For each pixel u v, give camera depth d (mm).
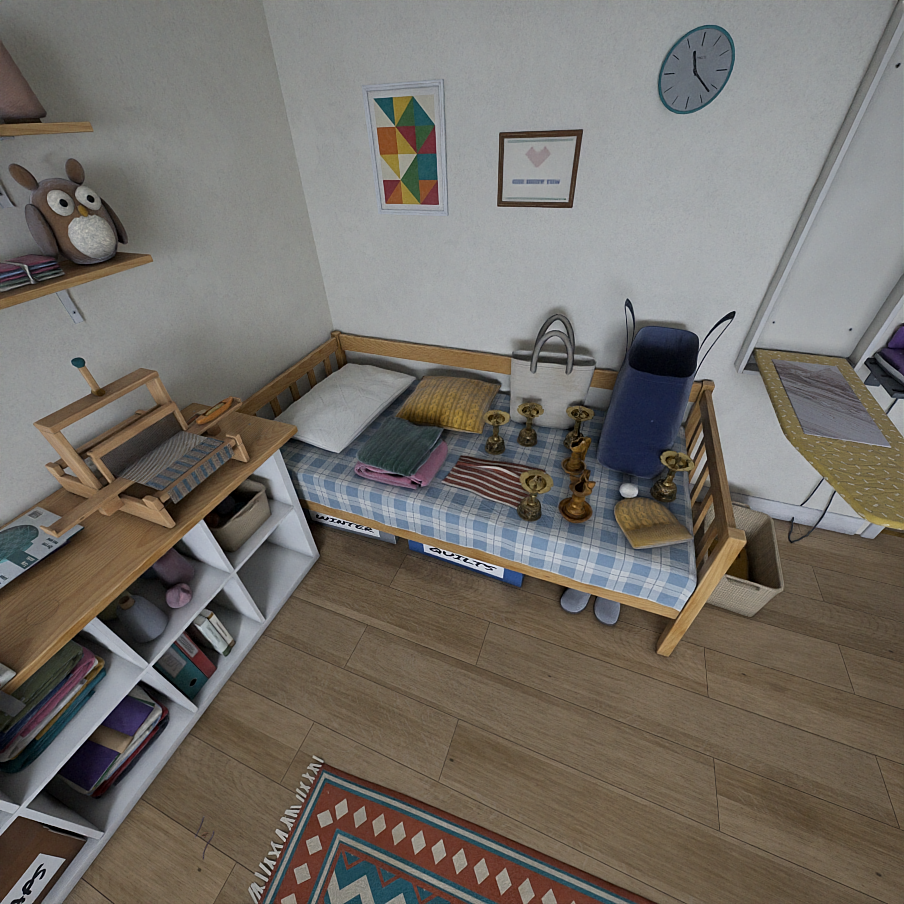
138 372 1210
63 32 1075
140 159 1300
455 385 1991
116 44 1183
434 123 1591
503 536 1497
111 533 1111
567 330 1754
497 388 2105
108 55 1172
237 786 1319
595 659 1577
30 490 1212
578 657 1585
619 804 1247
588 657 1583
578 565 1441
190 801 1295
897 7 1059
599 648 1608
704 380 1783
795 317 1541
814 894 1091
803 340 1575
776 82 1223
